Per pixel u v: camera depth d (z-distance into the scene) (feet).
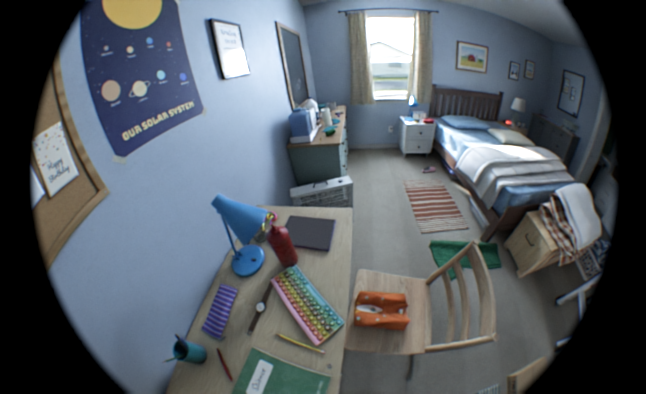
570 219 1.434
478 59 5.769
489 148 4.248
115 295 0.661
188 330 1.326
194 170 1.886
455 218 4.923
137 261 1.011
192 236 1.779
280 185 4.480
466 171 4.536
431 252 4.192
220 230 2.296
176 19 1.202
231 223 1.421
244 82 2.843
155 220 1.306
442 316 2.744
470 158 4.450
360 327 2.013
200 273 1.796
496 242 3.767
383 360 2.300
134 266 0.964
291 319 1.533
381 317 1.955
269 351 1.231
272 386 0.899
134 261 0.978
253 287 1.876
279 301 1.717
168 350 0.930
